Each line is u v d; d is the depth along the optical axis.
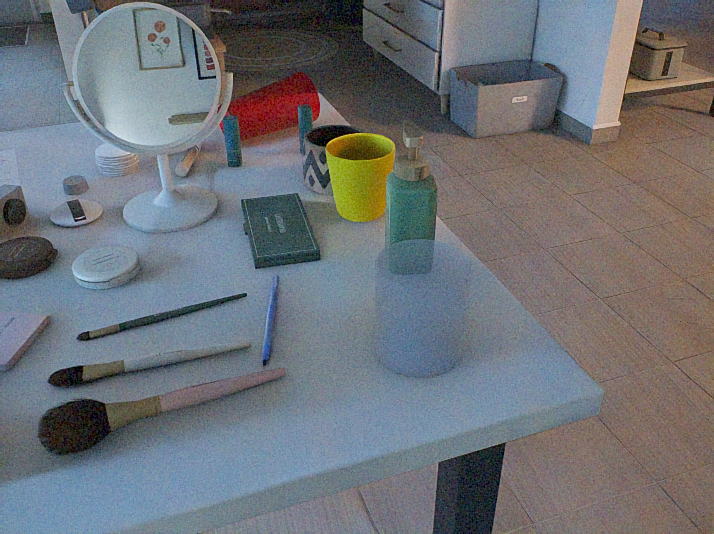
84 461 0.539
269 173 0.978
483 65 3.162
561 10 3.001
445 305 0.708
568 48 3.006
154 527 0.497
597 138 2.972
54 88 3.664
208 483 0.520
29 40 4.483
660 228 2.362
